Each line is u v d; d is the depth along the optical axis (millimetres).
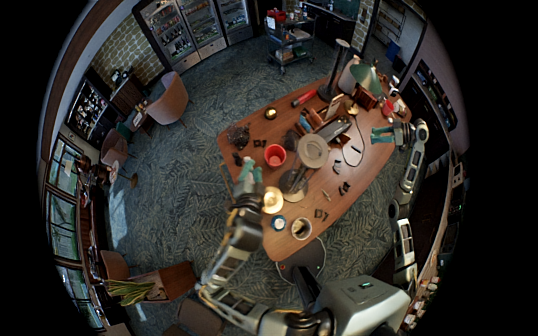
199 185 1761
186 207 1682
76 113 1292
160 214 1699
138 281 782
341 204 624
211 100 2271
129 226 1698
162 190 1827
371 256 1076
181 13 1767
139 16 1058
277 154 752
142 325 890
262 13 3246
